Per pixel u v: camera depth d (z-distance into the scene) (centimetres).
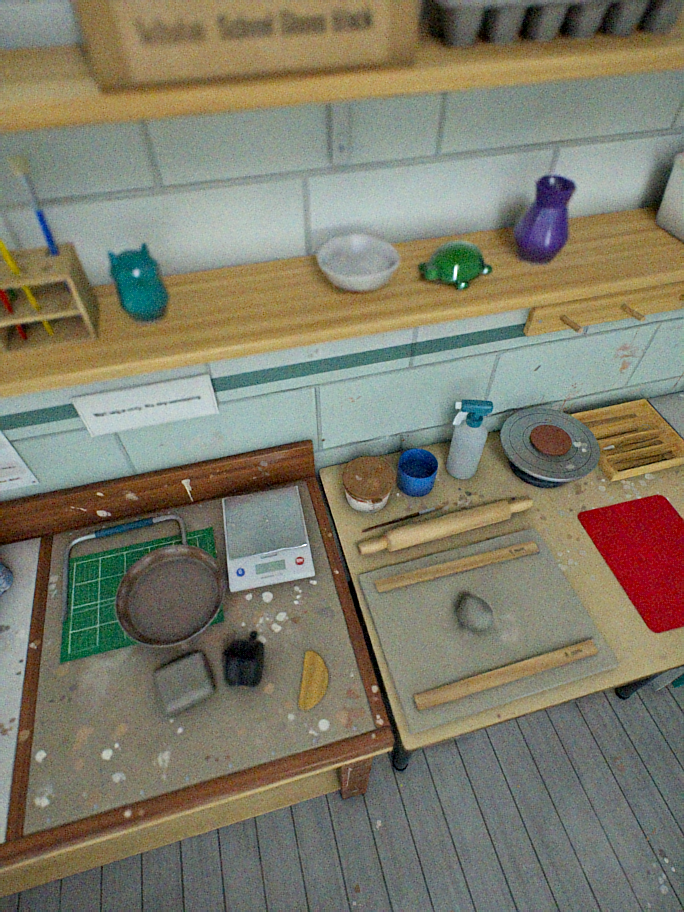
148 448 104.1
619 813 140.5
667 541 109.7
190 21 43.1
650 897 129.4
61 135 62.1
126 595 100.4
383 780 145.7
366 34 47.2
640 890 130.2
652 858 134.3
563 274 77.8
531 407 127.7
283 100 48.0
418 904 128.7
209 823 126.4
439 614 98.6
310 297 74.2
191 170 68.6
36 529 110.1
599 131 79.3
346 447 120.4
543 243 75.5
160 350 66.6
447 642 95.1
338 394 106.8
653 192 90.2
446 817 140.1
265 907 128.5
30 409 89.8
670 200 83.3
